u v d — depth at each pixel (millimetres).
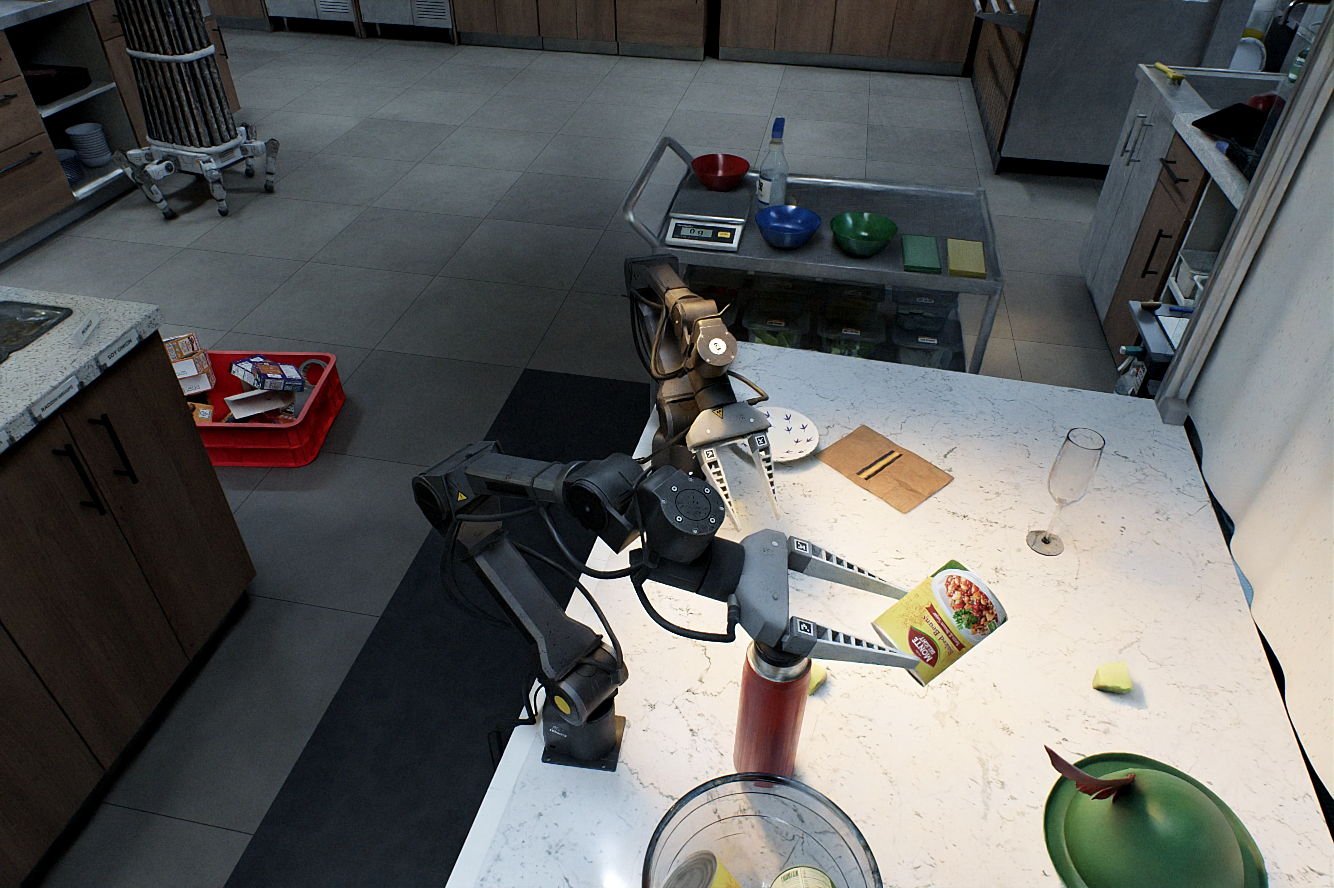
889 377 1774
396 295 3636
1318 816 1053
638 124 5304
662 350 1495
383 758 1984
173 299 3586
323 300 3595
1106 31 4242
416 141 5030
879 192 2409
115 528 1774
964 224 2254
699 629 1263
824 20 6074
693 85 5924
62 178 3989
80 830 1845
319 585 2387
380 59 6306
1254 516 1345
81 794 1778
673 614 1284
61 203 4001
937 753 1112
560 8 6301
